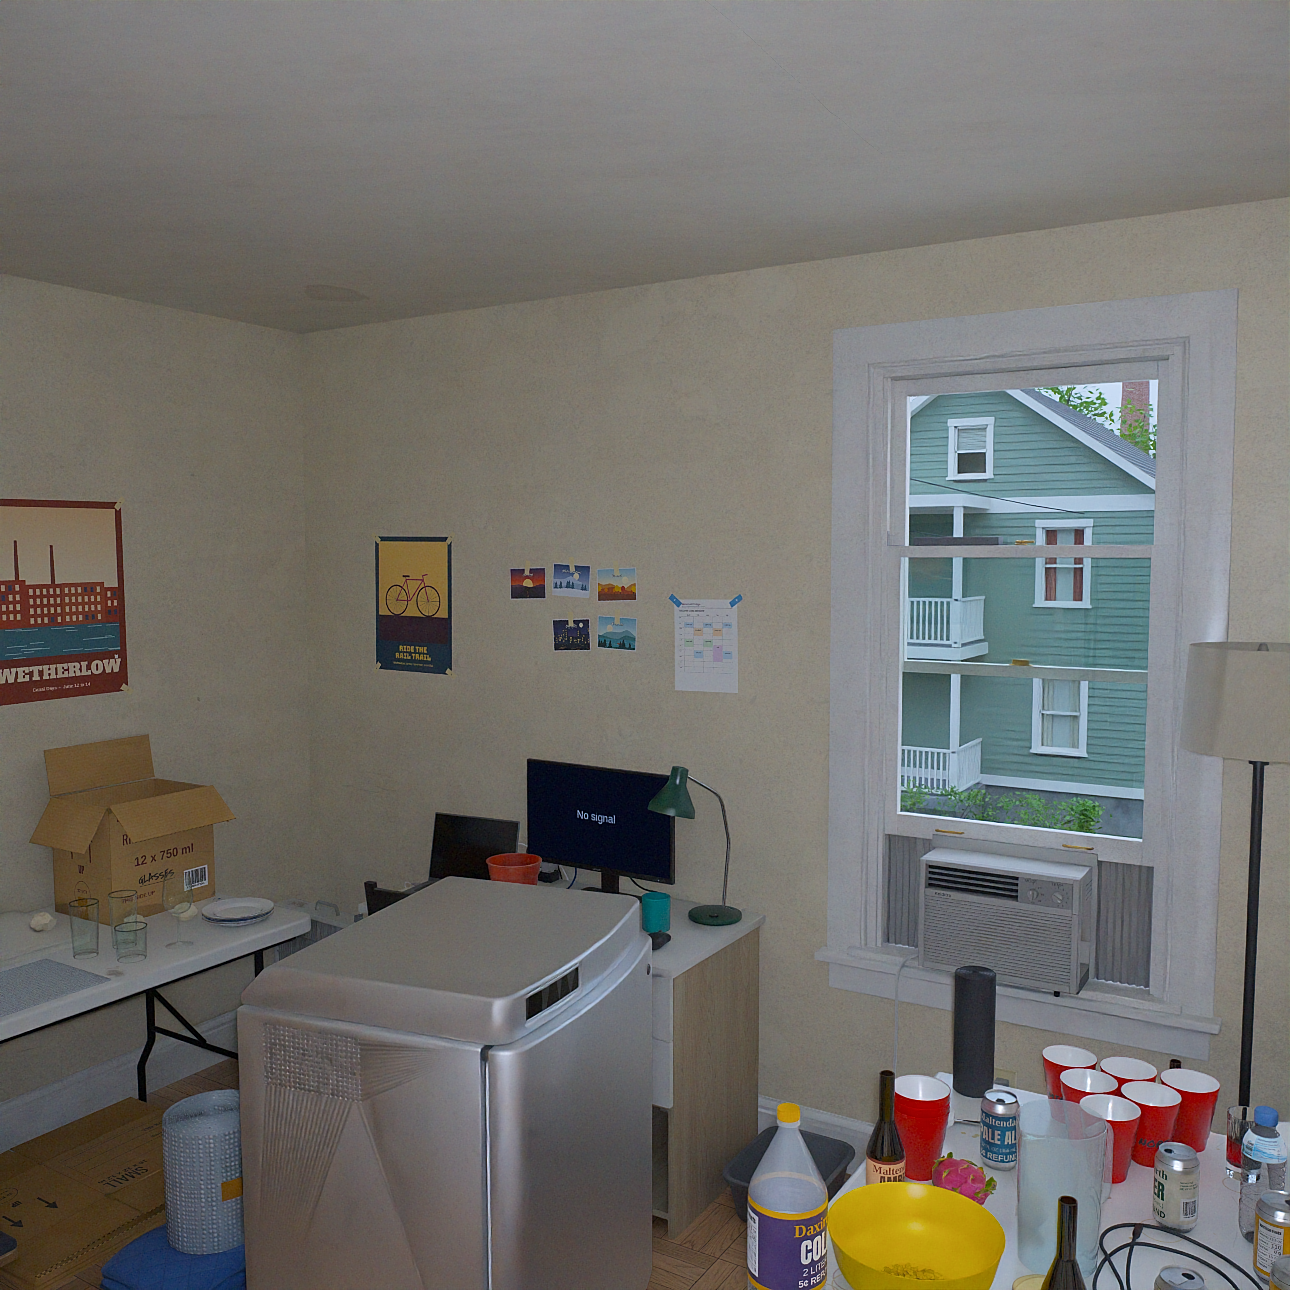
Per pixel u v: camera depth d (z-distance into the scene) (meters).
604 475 3.717
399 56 1.939
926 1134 1.951
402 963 2.373
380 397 4.191
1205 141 2.333
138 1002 3.888
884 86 2.067
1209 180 2.578
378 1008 2.271
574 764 3.578
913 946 3.338
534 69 1.995
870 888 3.337
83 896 3.396
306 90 2.079
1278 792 2.779
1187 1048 2.904
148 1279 2.747
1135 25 1.819
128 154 2.404
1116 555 2.970
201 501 4.033
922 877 3.126
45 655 3.567
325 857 4.484
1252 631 2.788
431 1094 2.226
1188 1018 2.865
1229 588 2.799
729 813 3.558
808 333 3.329
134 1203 3.121
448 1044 2.207
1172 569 2.872
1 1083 3.492
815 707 3.390
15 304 3.447
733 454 3.476
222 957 3.165
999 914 3.025
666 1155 3.380
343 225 2.940
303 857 4.484
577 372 3.746
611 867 3.520
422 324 4.069
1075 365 3.018
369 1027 2.279
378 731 4.297
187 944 3.186
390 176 2.560
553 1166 2.279
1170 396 2.860
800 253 3.226
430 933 2.563
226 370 4.100
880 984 3.320
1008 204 2.767
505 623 3.960
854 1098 3.401
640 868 3.462
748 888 3.540
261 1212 2.390
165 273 3.427
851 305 3.258
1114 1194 1.927
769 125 2.259
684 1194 3.115
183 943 3.194
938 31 1.846
